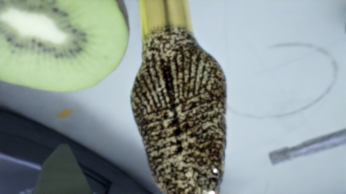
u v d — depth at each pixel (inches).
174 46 7.03
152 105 6.86
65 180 4.59
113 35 8.73
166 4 7.38
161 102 6.83
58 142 12.83
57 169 4.87
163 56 7.03
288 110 13.39
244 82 12.52
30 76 9.23
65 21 8.63
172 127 6.63
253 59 12.03
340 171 15.57
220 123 6.53
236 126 13.62
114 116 12.89
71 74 9.17
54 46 8.88
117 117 12.92
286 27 11.46
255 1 10.89
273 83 12.65
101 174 13.44
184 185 6.23
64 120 12.81
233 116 13.33
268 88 12.75
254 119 13.50
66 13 8.56
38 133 12.49
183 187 6.23
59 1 8.46
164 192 6.39
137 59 11.68
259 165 14.91
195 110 6.61
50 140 12.67
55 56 8.99
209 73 6.80
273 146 14.37
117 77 11.99
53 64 9.08
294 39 11.73
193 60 6.90
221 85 6.75
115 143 13.60
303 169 15.29
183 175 6.29
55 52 8.94
